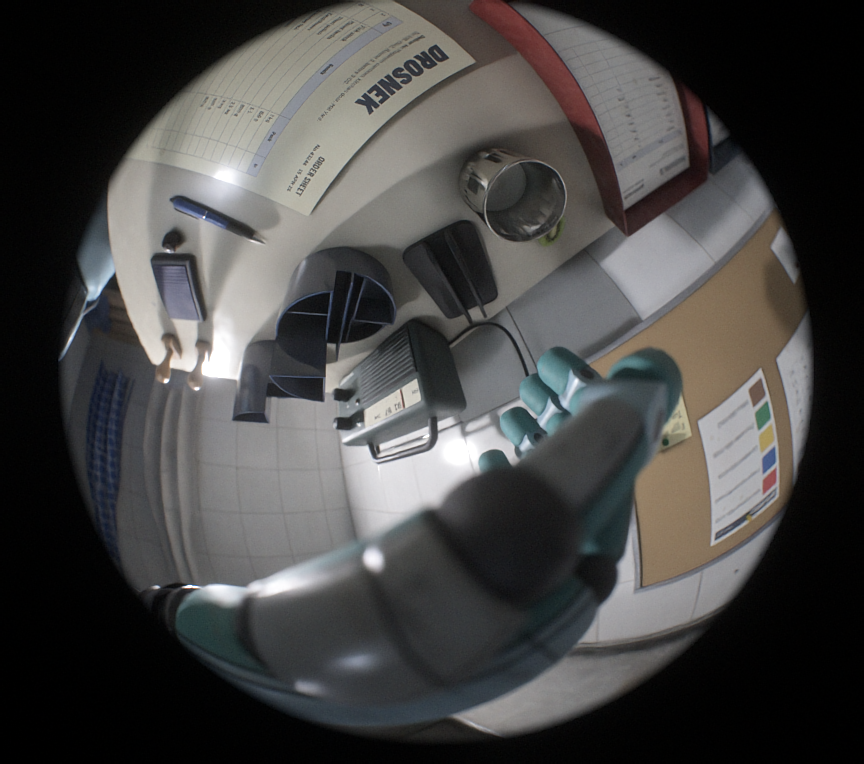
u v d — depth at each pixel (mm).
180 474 342
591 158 114
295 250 179
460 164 142
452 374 330
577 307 306
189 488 356
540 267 285
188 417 480
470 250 231
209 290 161
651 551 119
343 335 302
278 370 171
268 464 698
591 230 223
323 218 161
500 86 65
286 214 140
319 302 203
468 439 436
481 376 439
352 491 831
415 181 153
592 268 286
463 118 98
